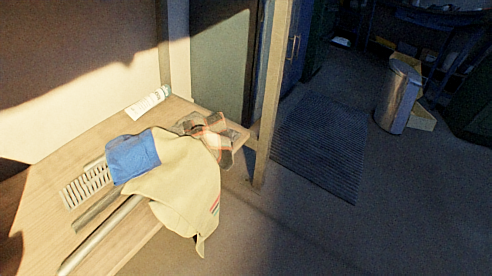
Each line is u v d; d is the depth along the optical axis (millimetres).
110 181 530
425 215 770
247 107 993
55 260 349
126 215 455
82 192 461
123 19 694
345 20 3720
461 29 1582
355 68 2317
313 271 613
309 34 1513
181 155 589
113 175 501
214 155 602
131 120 747
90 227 423
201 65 1051
